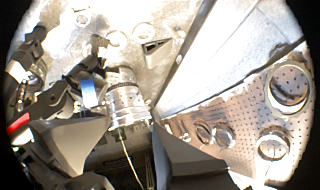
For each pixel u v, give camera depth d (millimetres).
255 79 200
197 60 494
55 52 230
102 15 227
